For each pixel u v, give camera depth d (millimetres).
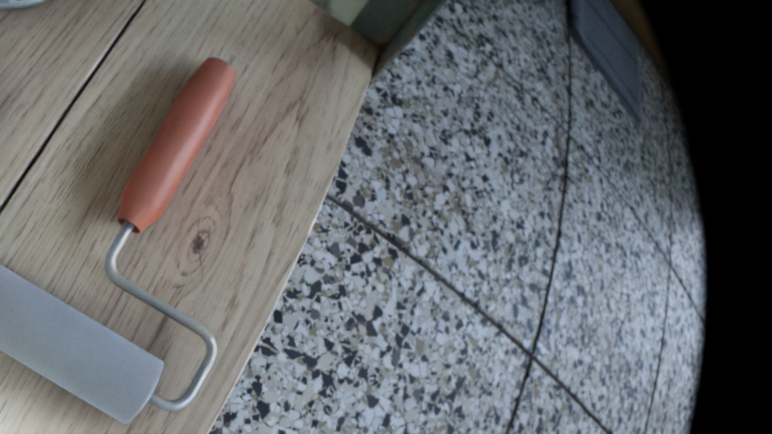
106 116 380
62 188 371
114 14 395
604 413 436
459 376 448
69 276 360
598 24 537
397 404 445
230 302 357
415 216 476
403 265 467
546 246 472
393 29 370
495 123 498
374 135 490
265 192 371
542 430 435
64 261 362
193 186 371
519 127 498
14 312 318
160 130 355
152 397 326
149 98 383
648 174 495
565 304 460
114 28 393
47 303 323
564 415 437
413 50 511
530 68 515
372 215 476
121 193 353
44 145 385
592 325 455
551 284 464
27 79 385
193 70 387
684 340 448
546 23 533
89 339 317
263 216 368
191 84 359
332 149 377
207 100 352
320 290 463
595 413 436
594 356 448
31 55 389
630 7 517
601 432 431
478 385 446
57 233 365
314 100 384
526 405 441
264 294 358
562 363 448
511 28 526
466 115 498
